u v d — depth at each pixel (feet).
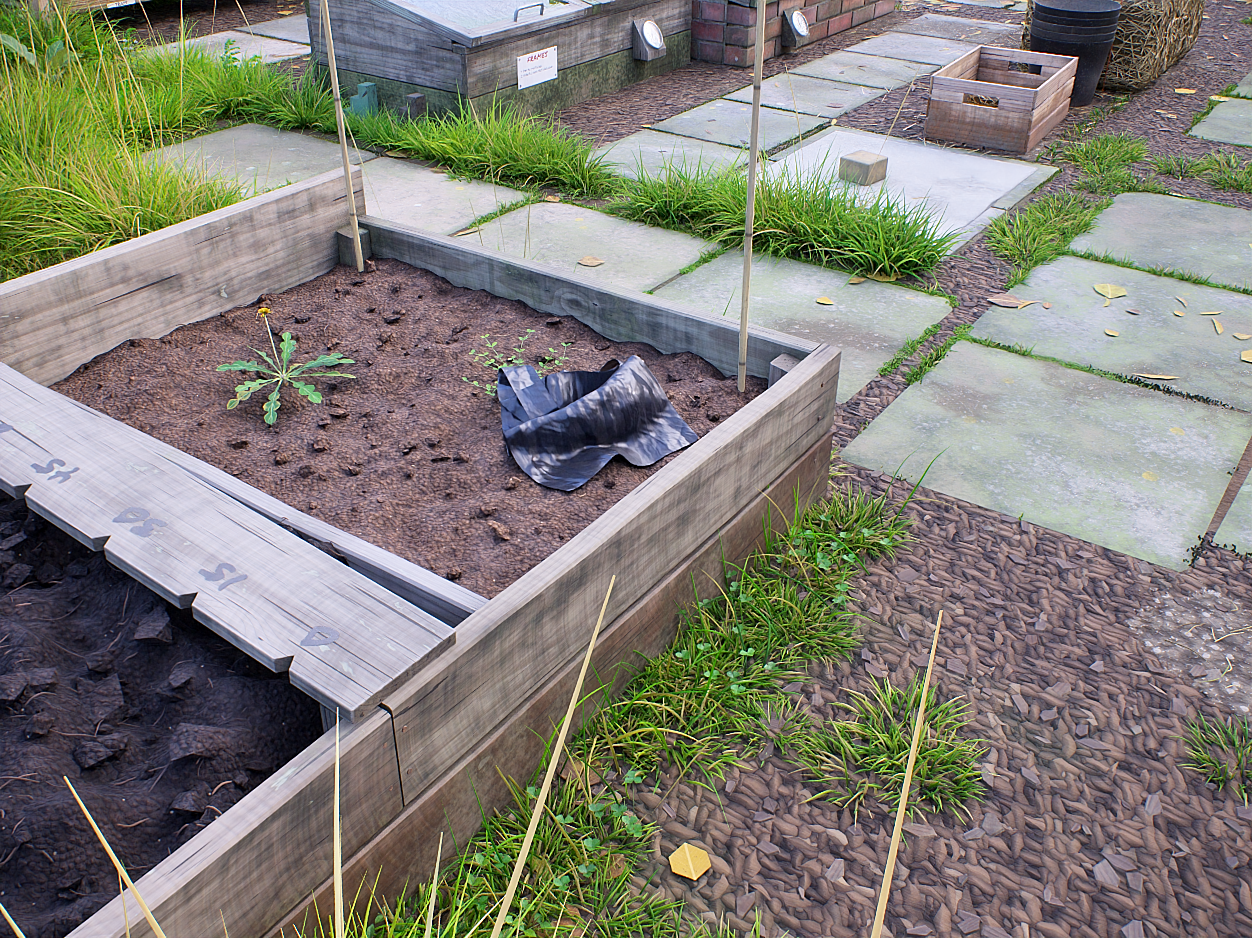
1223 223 10.352
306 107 12.788
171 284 6.780
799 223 9.638
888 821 4.663
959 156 11.866
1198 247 9.866
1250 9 18.339
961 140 12.223
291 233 7.387
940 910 4.314
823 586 5.852
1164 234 10.116
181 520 4.497
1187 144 12.346
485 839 4.568
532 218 10.329
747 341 6.345
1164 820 4.678
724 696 5.223
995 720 5.143
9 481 4.612
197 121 12.750
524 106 12.752
